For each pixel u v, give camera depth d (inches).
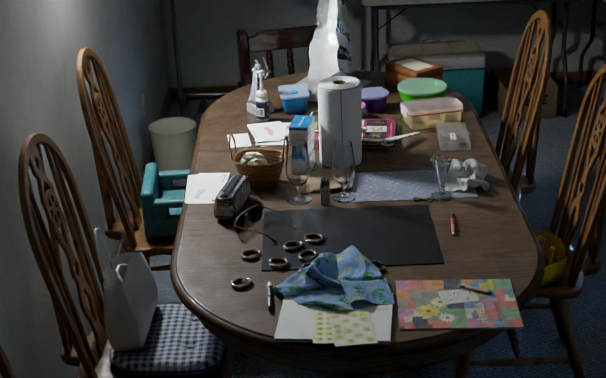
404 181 132.97
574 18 248.66
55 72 138.02
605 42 229.15
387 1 220.91
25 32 123.78
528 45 156.66
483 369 146.29
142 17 216.64
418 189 130.59
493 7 247.18
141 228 150.81
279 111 158.34
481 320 101.93
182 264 115.01
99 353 120.87
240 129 152.04
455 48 232.29
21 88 120.98
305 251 115.79
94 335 120.66
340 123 135.01
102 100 146.27
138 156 203.83
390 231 120.17
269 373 147.34
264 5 245.95
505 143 164.26
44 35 132.92
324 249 116.73
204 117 157.68
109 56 177.44
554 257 134.15
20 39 121.44
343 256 114.00
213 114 158.22
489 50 251.56
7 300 111.85
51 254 112.54
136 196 156.13
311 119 135.73
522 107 155.40
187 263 115.18
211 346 118.65
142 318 117.26
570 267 134.18
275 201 129.08
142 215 154.73
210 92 254.18
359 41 250.03
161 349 118.71
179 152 205.84
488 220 122.08
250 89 168.20
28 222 106.55
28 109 123.67
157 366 115.95
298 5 246.10
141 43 213.79
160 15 244.89
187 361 116.19
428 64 164.59
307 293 107.26
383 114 155.50
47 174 131.46
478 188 130.35
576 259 129.70
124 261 125.25
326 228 121.48
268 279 111.23
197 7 245.85
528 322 157.00
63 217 117.66
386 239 118.39
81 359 114.19
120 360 117.06
